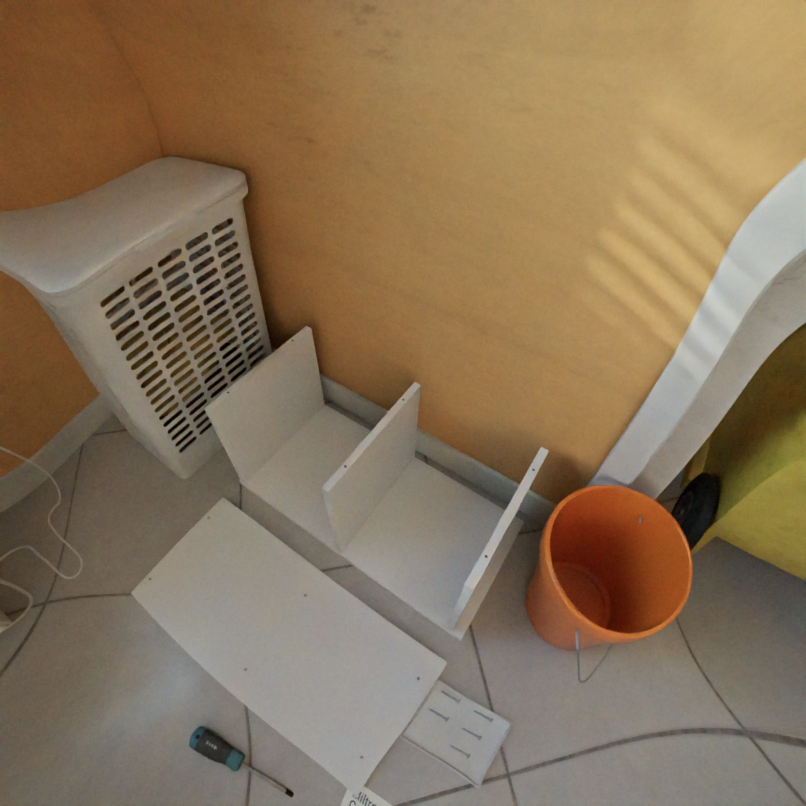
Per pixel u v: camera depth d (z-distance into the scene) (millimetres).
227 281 856
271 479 1033
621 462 734
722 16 356
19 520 948
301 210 806
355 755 687
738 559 928
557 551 895
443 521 976
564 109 447
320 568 924
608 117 424
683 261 482
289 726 715
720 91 369
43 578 865
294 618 845
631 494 746
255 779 669
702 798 692
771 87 361
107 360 707
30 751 714
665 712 740
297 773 675
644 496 737
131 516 979
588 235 539
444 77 498
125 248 620
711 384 601
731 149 383
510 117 492
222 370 970
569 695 766
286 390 994
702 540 863
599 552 875
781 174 381
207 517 973
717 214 420
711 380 597
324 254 850
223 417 856
